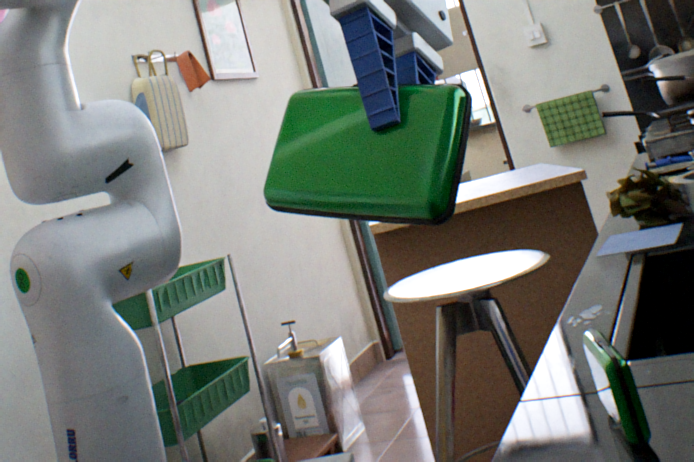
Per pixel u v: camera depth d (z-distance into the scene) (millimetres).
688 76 2797
